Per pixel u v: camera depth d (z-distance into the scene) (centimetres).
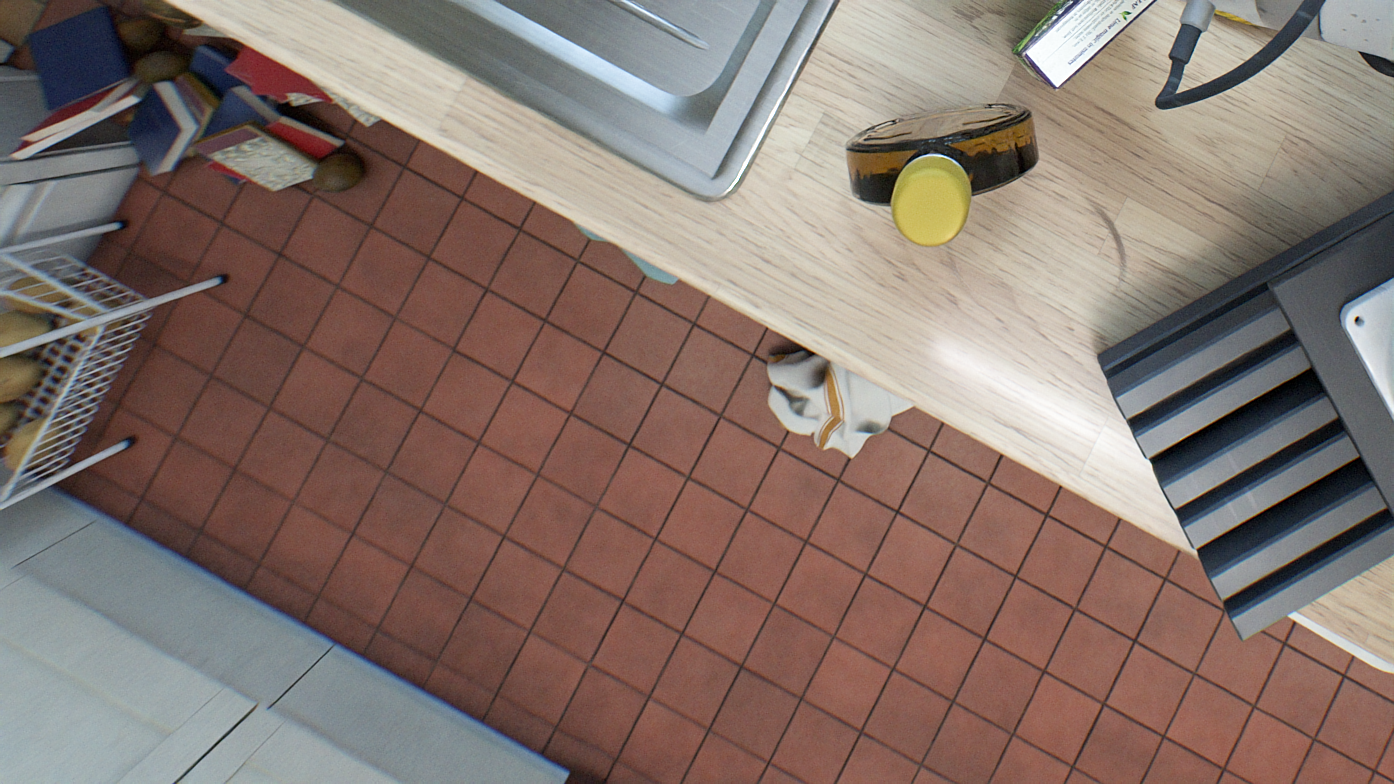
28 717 93.1
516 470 121.4
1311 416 29.9
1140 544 121.8
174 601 114.7
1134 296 34.0
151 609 112.4
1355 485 30.2
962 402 33.7
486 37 34.1
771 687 120.2
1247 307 31.1
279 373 121.7
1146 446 29.8
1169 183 34.3
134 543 119.1
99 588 111.7
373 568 120.5
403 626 120.1
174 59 118.4
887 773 119.8
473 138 34.1
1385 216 32.7
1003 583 121.3
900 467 122.1
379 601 120.2
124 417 121.2
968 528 121.7
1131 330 34.0
